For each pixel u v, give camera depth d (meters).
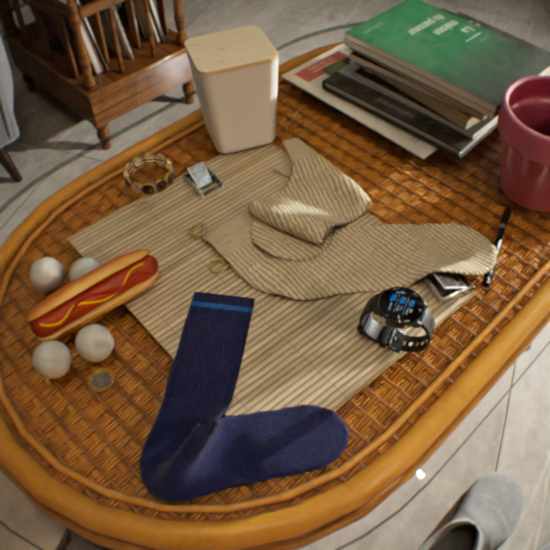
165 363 0.650
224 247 0.713
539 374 1.204
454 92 0.767
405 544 1.004
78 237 0.734
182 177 0.799
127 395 0.622
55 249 0.750
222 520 0.546
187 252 0.718
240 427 0.578
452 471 1.082
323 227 0.703
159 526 0.536
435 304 0.671
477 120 0.808
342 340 0.642
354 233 0.729
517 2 2.180
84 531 0.558
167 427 0.582
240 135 0.802
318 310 0.666
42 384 0.634
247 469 0.556
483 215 0.786
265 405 0.596
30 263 0.732
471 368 0.637
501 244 0.753
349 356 0.630
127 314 0.690
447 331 0.675
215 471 0.555
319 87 0.904
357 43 0.834
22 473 0.566
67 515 0.548
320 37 1.994
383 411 0.617
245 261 0.704
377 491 0.564
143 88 1.588
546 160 0.677
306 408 0.590
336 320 0.658
